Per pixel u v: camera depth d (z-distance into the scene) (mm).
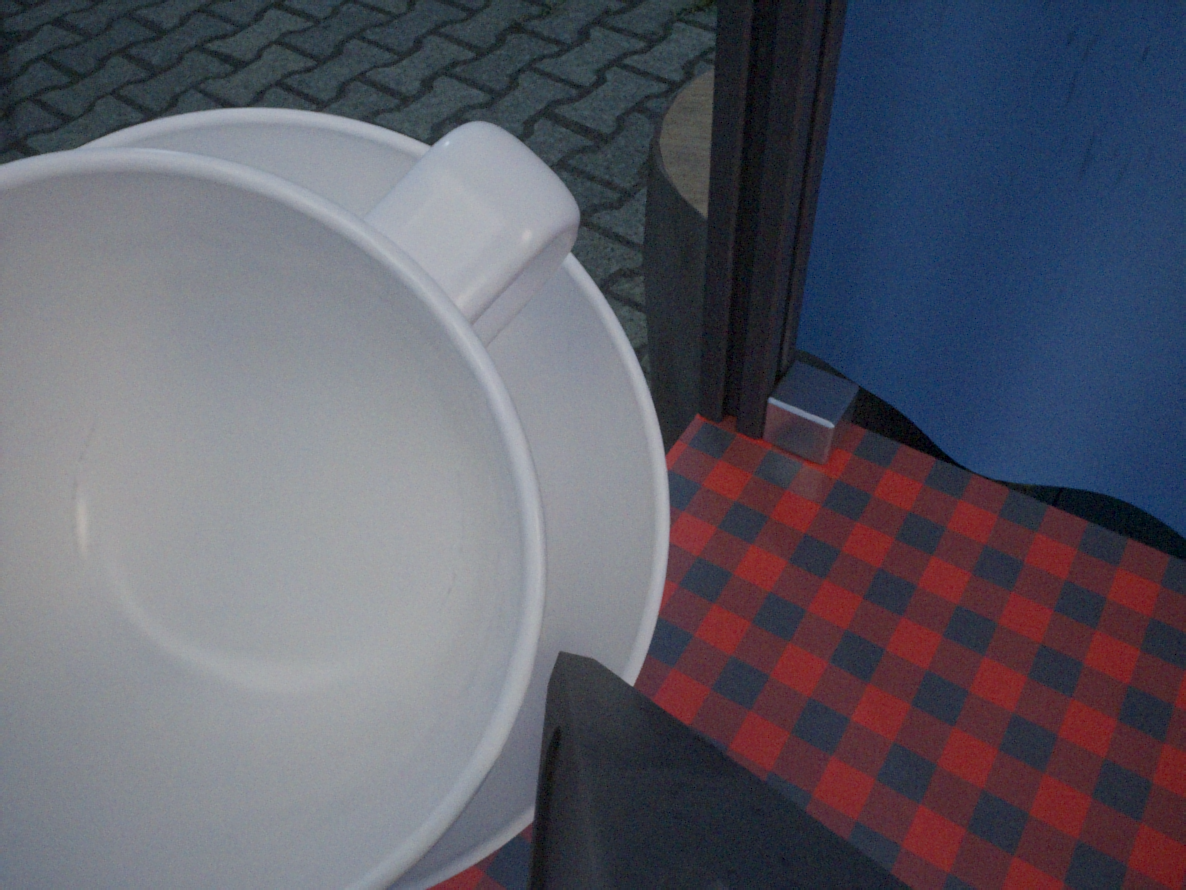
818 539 377
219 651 119
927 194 343
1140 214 286
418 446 119
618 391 117
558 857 78
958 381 375
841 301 406
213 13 2254
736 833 74
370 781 97
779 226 322
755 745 326
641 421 115
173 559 119
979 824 306
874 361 412
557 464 124
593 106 1908
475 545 115
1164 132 266
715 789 81
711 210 335
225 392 119
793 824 79
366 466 120
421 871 115
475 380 79
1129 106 267
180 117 111
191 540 119
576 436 122
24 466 109
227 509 119
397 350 113
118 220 86
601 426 120
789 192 312
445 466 118
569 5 2178
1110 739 321
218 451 119
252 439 119
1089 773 314
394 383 118
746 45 283
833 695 336
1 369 99
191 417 119
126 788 100
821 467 400
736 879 67
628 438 118
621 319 1514
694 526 384
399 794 88
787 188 310
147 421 118
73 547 115
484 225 80
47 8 2321
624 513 119
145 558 119
